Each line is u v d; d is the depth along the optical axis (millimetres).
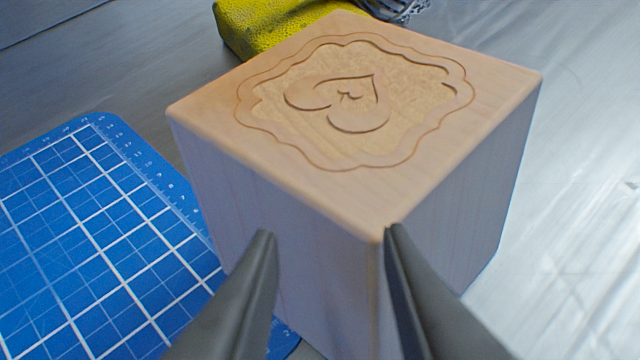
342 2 318
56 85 354
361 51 174
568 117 268
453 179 133
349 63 169
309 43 179
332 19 191
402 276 82
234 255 192
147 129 305
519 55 314
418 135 137
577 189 233
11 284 230
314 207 123
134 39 389
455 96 150
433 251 147
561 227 219
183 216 247
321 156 134
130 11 426
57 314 215
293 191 127
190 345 65
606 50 306
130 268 228
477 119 140
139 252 234
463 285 194
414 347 67
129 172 275
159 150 290
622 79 285
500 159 157
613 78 287
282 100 156
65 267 233
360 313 139
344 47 177
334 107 150
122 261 231
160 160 279
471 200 153
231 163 143
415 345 67
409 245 93
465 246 171
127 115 318
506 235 220
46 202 266
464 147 132
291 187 127
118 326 207
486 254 201
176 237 238
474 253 185
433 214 133
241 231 170
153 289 218
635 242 210
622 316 188
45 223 255
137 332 204
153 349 198
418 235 131
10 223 258
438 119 141
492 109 143
